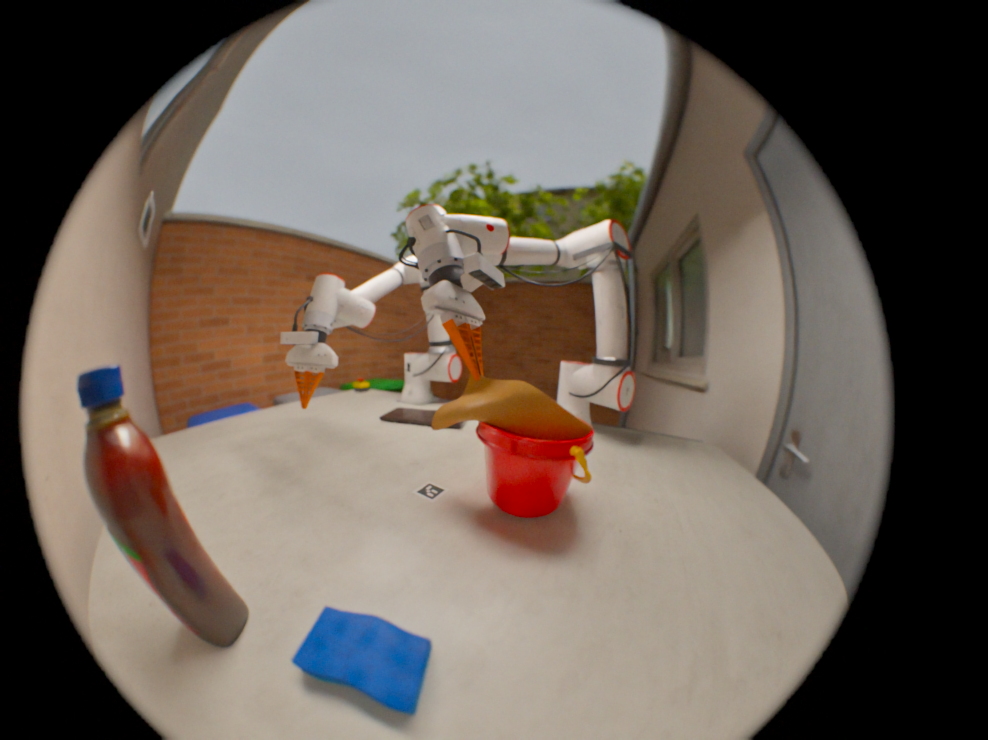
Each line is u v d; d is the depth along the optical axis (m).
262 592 0.137
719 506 0.230
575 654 0.108
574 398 0.663
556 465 0.253
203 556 0.084
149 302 0.430
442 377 0.911
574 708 0.060
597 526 0.270
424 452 0.524
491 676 0.101
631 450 0.521
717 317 0.585
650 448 0.525
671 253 0.962
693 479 0.337
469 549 0.250
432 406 0.956
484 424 0.295
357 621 0.125
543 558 0.228
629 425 2.227
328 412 0.823
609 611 0.140
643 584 0.157
